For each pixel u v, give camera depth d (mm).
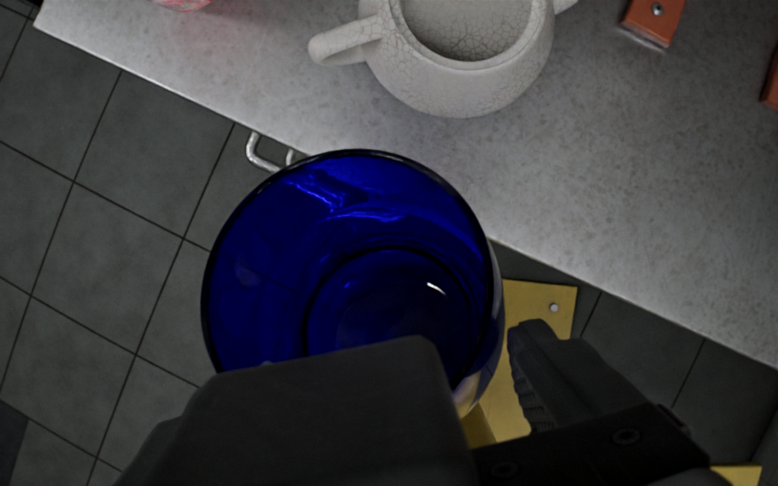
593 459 75
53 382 1322
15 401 1321
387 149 428
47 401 1321
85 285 1325
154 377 1321
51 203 1328
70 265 1326
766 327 425
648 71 428
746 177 427
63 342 1323
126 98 1332
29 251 1327
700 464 68
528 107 428
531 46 346
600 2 429
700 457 68
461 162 427
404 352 73
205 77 429
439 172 427
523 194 427
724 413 1316
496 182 427
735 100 428
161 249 1326
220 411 65
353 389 64
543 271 1323
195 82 429
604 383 115
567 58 428
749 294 425
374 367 70
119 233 1327
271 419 60
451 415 55
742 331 425
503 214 427
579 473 73
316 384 68
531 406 151
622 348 1320
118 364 1322
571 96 428
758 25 428
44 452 1319
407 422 54
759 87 428
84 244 1327
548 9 352
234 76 429
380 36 355
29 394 1321
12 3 1337
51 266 1326
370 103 428
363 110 428
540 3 349
